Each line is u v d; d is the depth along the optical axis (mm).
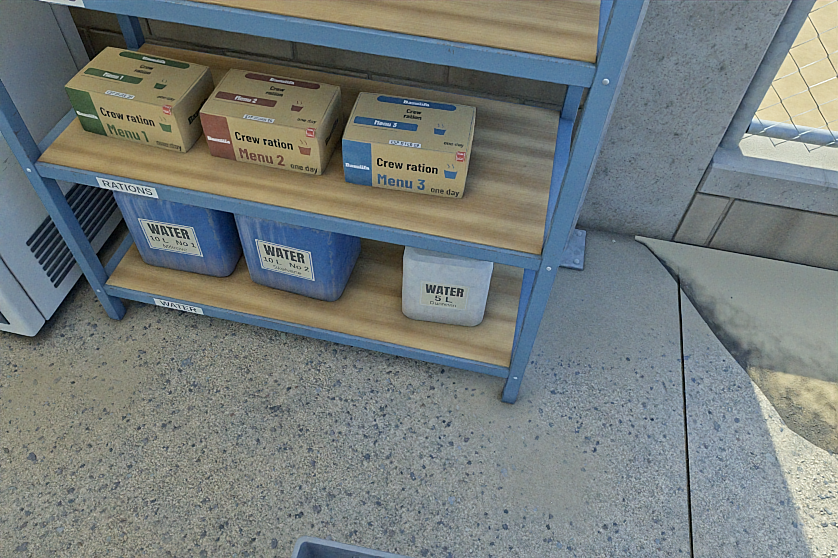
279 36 887
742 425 1500
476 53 842
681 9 1357
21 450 1396
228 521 1317
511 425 1478
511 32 859
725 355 1622
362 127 1155
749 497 1391
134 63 1254
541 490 1384
